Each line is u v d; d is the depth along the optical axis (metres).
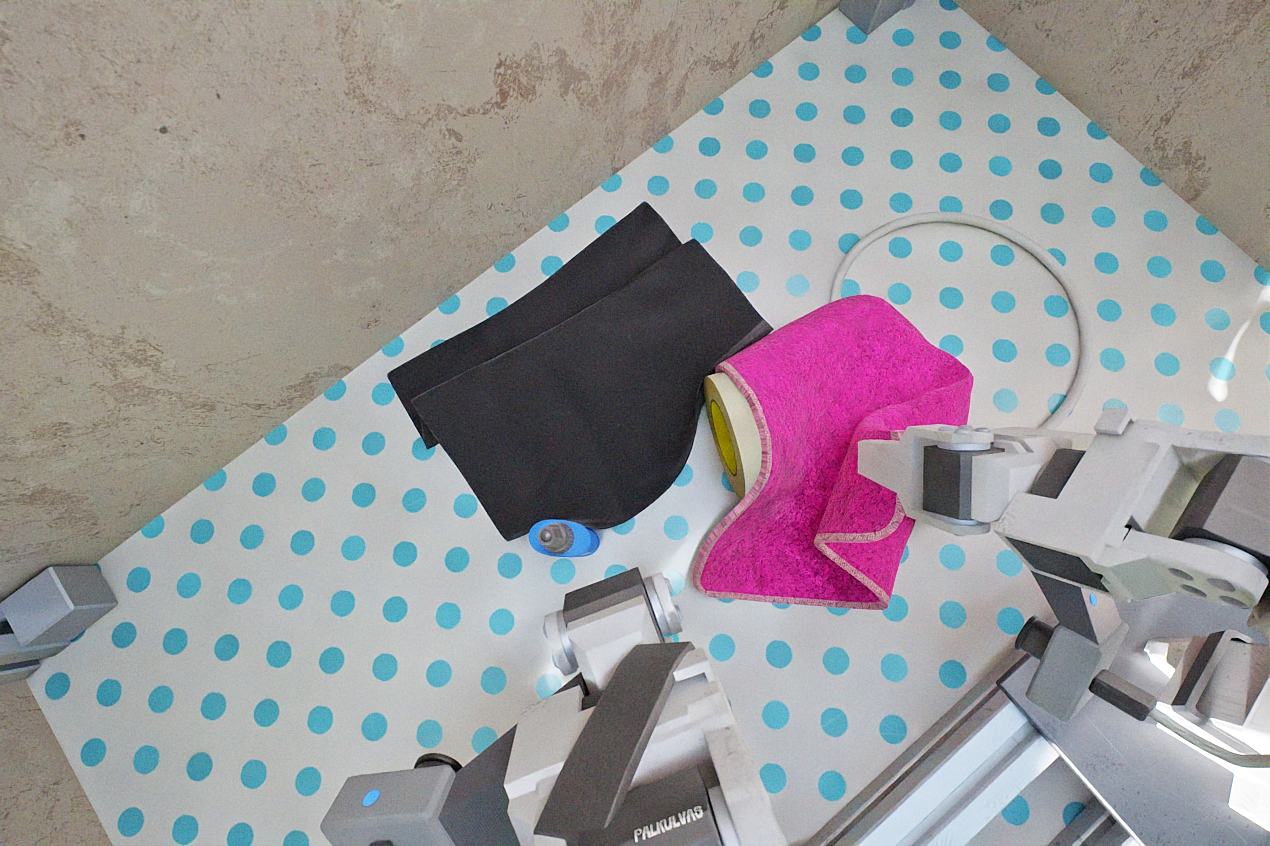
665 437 0.434
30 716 0.405
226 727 0.407
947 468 0.250
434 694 0.406
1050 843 0.371
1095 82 0.455
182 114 0.238
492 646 0.411
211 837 0.393
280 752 0.402
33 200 0.228
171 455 0.396
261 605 0.423
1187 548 0.183
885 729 0.391
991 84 0.486
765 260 0.462
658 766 0.144
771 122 0.486
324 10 0.243
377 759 0.399
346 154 0.303
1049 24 0.455
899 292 0.452
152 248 0.274
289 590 0.424
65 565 0.413
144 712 0.411
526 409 0.437
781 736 0.392
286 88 0.257
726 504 0.425
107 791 0.402
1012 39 0.484
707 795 0.128
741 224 0.469
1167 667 0.341
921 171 0.472
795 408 0.378
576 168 0.441
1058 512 0.216
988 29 0.495
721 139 0.485
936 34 0.497
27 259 0.243
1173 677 0.316
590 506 0.425
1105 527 0.201
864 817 0.357
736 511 0.363
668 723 0.146
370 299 0.404
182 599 0.426
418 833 0.156
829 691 0.397
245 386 0.390
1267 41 0.364
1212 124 0.413
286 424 0.450
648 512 0.426
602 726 0.147
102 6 0.197
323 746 0.402
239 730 0.406
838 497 0.359
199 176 0.262
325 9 0.242
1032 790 0.380
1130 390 0.430
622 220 0.472
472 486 0.433
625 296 0.452
